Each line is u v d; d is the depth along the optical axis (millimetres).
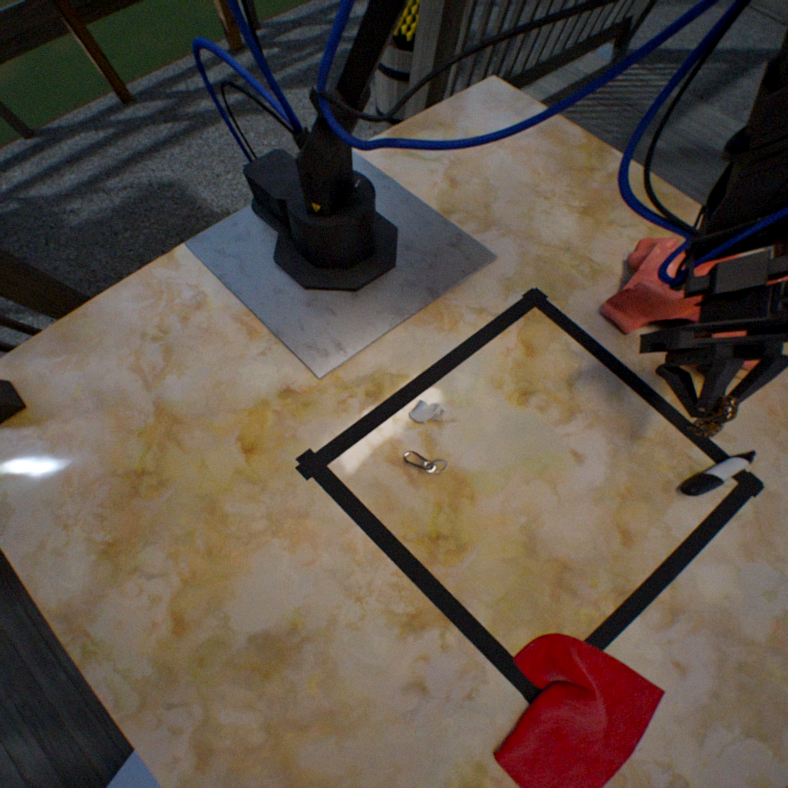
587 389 332
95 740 871
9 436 323
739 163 154
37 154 1429
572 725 254
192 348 346
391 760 254
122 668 271
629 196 202
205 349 345
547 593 285
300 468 314
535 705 256
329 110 177
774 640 272
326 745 257
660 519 300
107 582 289
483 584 288
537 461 314
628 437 319
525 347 343
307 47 1599
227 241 369
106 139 1445
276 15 1681
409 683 268
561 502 304
